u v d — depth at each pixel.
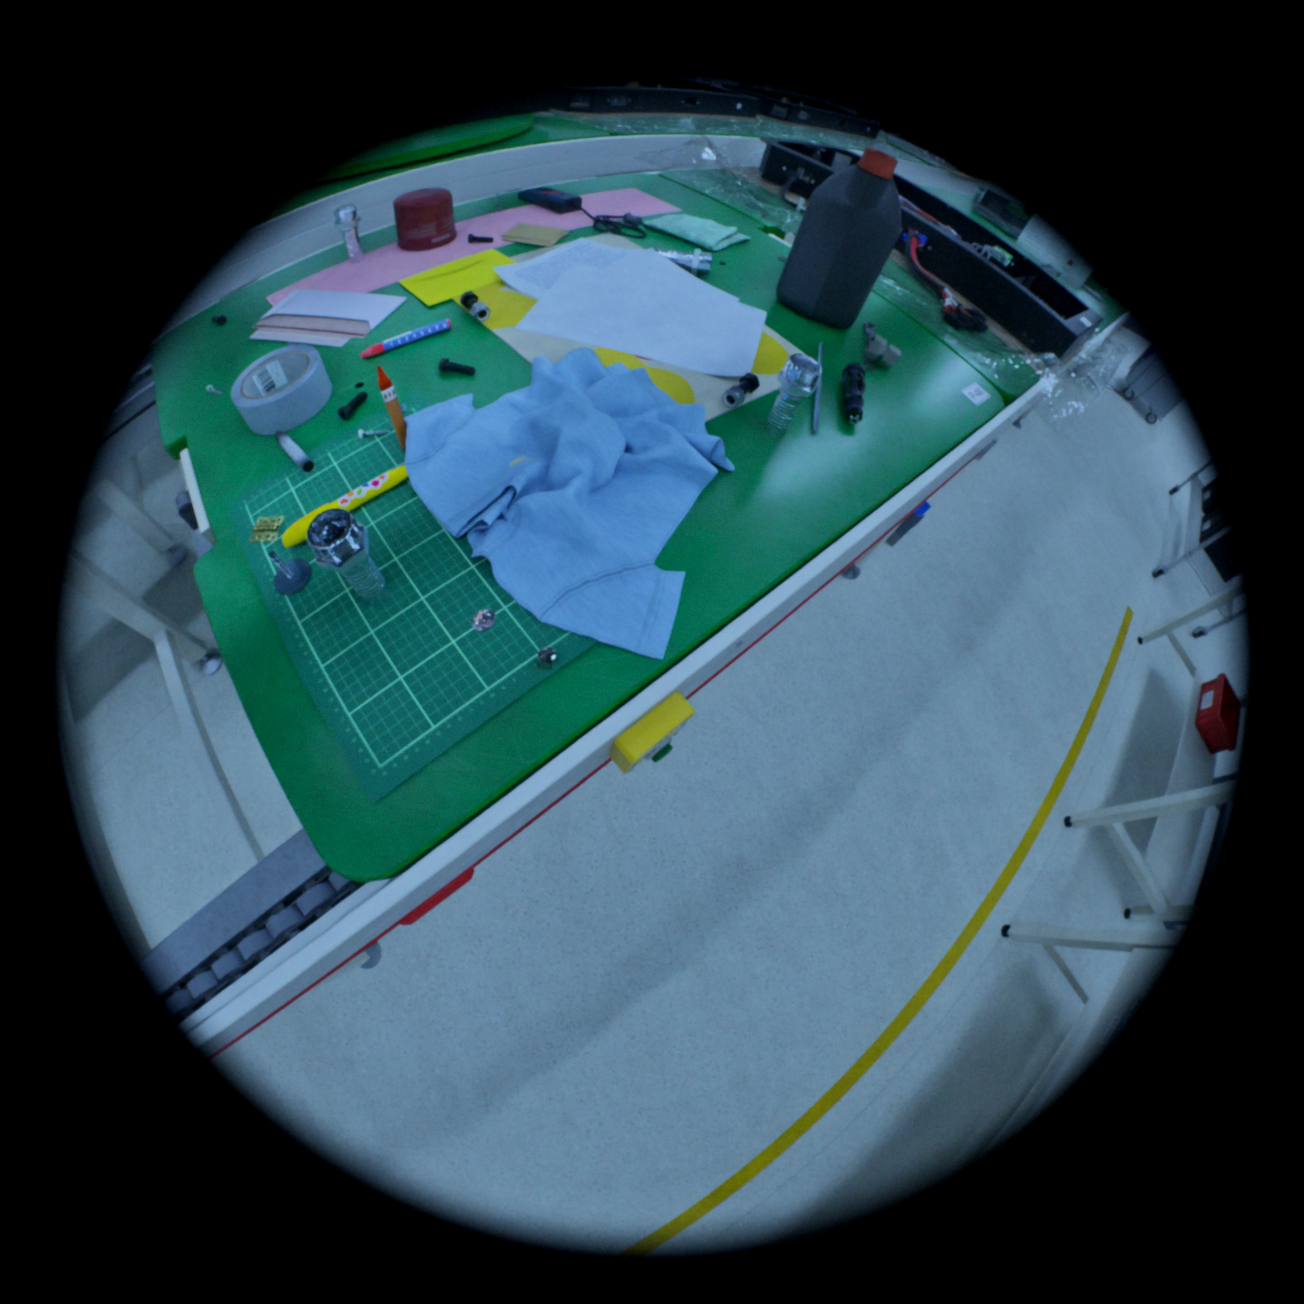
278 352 0.415
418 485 0.413
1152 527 1.995
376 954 0.905
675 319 0.563
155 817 0.904
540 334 0.521
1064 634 1.534
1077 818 1.205
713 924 1.048
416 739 0.341
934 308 0.738
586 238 0.637
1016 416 0.786
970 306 0.782
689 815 1.131
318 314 0.502
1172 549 1.977
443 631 0.374
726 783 1.171
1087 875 1.205
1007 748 1.321
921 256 0.799
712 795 1.156
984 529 1.646
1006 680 1.409
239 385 0.392
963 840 1.197
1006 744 1.325
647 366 0.520
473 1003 0.912
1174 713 1.522
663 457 0.430
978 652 1.429
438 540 0.402
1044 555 1.668
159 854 0.875
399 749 0.337
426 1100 0.806
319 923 0.313
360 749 0.332
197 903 0.859
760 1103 0.899
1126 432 2.388
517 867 1.035
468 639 0.374
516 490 0.393
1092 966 1.094
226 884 0.895
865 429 0.541
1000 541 1.640
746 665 1.290
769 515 0.465
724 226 0.718
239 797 0.975
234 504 0.387
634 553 0.412
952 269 0.769
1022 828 1.233
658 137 1.024
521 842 1.056
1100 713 1.436
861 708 1.294
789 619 1.361
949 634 1.434
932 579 1.503
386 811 0.322
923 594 1.473
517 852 1.047
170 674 0.824
